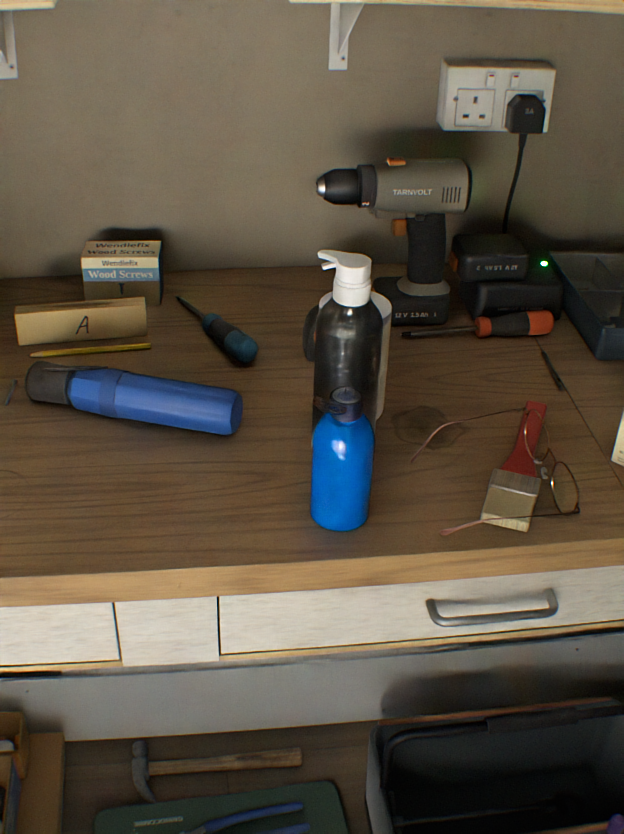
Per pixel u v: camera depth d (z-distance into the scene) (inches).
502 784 66.36
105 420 42.75
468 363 47.42
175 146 50.43
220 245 54.01
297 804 63.49
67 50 46.78
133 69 47.80
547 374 46.87
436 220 47.52
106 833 61.65
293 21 47.41
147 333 48.82
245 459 40.82
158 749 68.62
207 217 52.96
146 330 48.42
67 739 68.66
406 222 47.83
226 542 36.71
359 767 67.95
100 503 38.27
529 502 38.27
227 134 50.41
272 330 49.37
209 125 50.01
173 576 35.64
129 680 67.02
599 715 56.62
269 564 35.88
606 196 55.02
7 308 50.61
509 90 49.26
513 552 37.10
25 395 44.14
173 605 38.11
